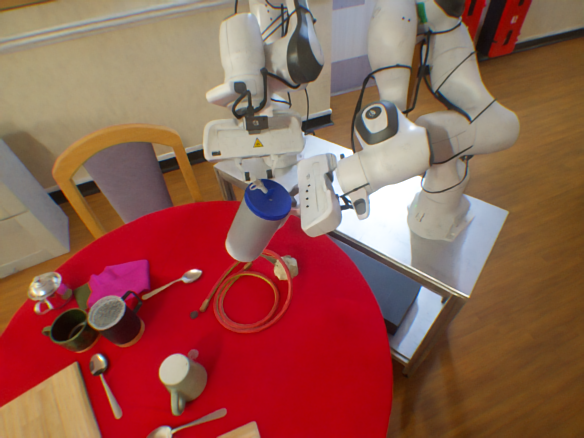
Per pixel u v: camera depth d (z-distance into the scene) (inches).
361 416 27.73
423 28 31.14
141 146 46.02
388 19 27.20
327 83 99.63
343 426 27.32
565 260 70.52
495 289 67.11
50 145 81.72
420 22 30.64
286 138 25.64
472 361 58.17
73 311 33.15
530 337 60.22
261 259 39.12
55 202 92.46
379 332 32.43
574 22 140.83
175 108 87.50
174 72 81.10
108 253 41.12
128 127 44.35
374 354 31.07
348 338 32.24
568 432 50.07
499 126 29.01
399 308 55.22
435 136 29.42
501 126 29.00
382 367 30.24
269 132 25.47
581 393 53.50
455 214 37.19
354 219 42.27
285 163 49.61
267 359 31.38
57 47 68.48
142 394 29.90
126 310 30.89
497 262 71.31
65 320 33.19
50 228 75.56
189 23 74.89
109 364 31.89
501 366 57.27
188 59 80.23
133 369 31.45
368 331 32.58
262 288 36.53
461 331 61.87
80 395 29.62
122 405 29.36
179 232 42.72
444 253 38.00
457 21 30.79
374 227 41.20
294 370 30.56
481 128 29.05
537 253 72.16
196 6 72.36
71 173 44.13
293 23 25.65
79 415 28.51
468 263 36.92
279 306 34.96
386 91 30.11
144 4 69.16
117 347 32.99
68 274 39.33
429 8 29.36
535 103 112.21
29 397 29.71
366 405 28.25
